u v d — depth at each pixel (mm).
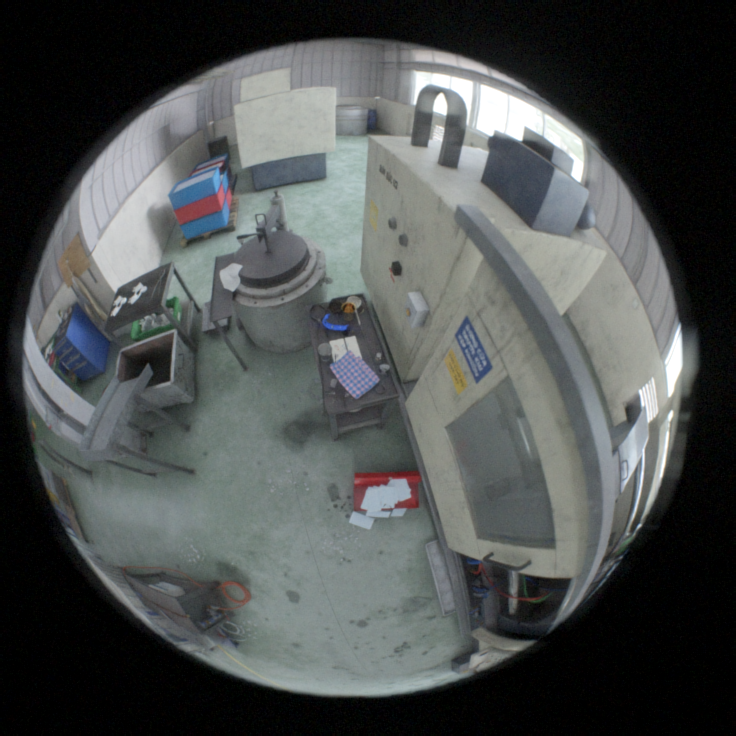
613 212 1262
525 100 908
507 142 660
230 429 2204
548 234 837
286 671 893
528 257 961
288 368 2474
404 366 1833
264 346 2431
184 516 1812
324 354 1685
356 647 1291
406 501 1910
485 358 794
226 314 1749
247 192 4002
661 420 482
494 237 601
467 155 1209
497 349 722
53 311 1361
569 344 460
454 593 1219
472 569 1271
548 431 545
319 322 1783
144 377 1641
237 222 3529
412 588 1632
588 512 341
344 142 5382
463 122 760
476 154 1262
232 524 1838
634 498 526
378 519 1921
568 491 454
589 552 265
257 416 2267
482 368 822
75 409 1096
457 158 986
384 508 1886
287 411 2297
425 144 1166
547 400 541
